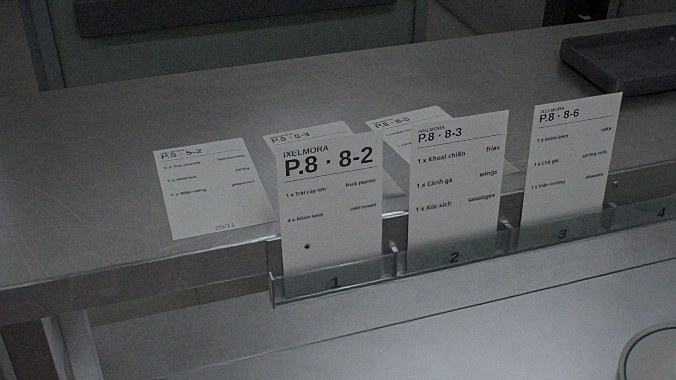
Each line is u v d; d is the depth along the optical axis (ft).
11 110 2.280
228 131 2.177
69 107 2.298
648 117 2.265
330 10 8.568
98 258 1.687
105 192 1.909
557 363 3.383
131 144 2.112
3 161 2.032
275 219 1.814
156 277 1.717
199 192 1.910
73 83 8.078
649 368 3.321
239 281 8.529
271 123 2.218
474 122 1.772
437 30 14.893
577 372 3.338
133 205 1.862
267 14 8.276
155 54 8.194
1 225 1.788
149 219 1.813
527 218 1.972
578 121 1.871
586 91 2.410
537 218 1.984
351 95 2.375
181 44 8.226
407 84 2.444
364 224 1.812
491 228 1.949
